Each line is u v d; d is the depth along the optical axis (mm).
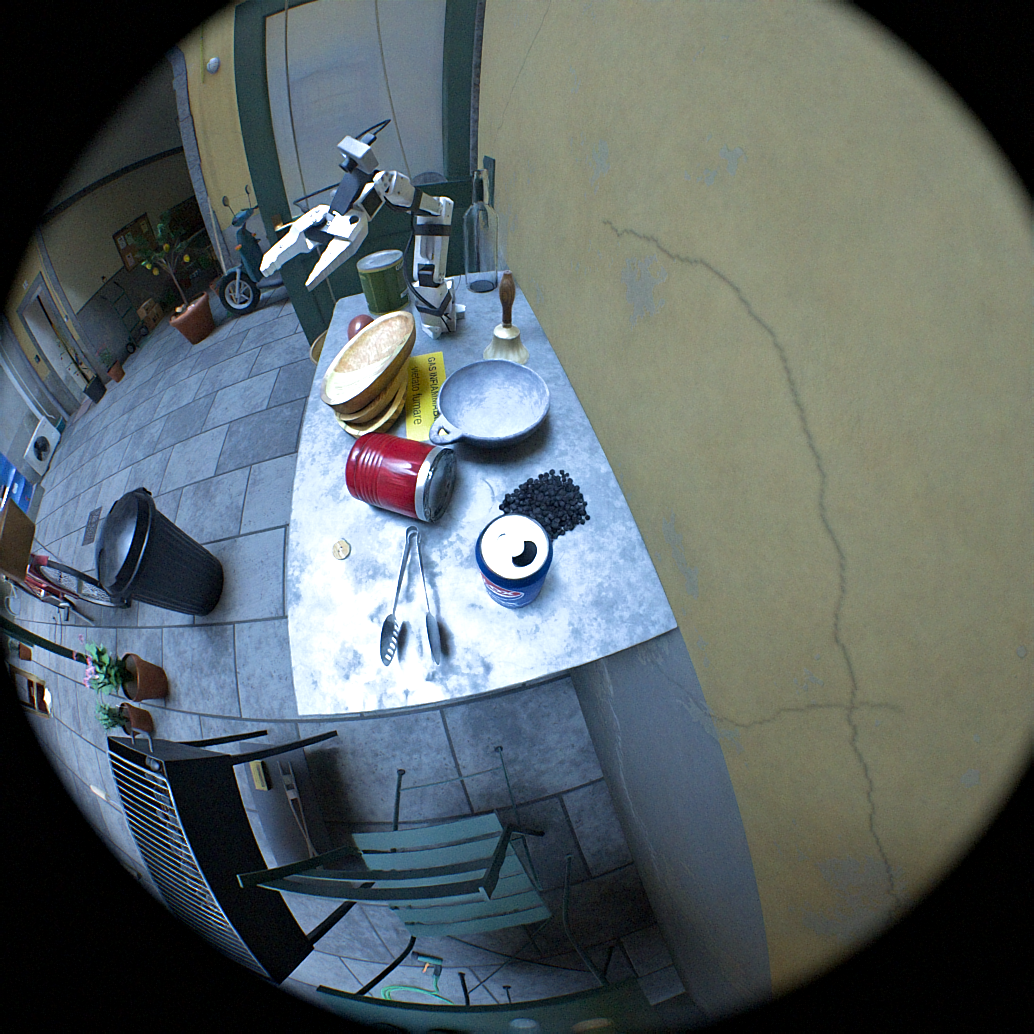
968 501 60
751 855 170
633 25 98
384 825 671
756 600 216
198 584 852
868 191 63
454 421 422
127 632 704
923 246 51
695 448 266
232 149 1007
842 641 135
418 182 654
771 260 141
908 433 91
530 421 438
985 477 50
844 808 91
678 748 356
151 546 596
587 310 404
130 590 487
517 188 539
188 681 741
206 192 1167
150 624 794
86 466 1081
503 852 314
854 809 82
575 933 438
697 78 103
